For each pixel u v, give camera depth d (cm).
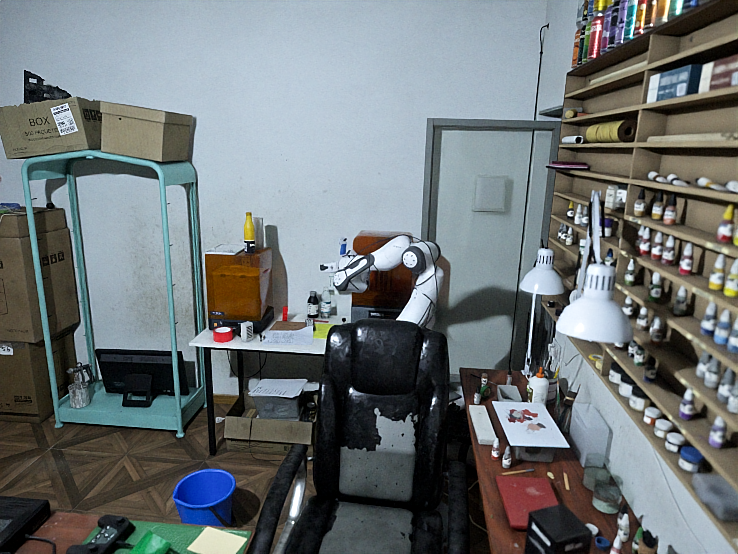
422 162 312.4
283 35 302.2
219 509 229.5
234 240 335.8
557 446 164.8
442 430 194.1
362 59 301.3
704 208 118.7
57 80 321.3
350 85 305.5
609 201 162.4
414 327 202.4
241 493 272.2
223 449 310.8
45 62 319.3
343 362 204.9
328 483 198.0
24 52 319.0
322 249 331.7
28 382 325.8
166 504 262.5
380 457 197.5
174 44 309.3
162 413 323.8
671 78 123.1
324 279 336.5
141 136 279.6
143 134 279.3
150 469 290.1
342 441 200.7
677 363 118.2
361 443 198.9
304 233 330.2
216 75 311.4
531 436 170.1
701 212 119.9
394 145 311.5
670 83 123.5
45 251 321.6
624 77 150.9
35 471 285.6
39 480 278.2
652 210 144.6
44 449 306.0
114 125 279.0
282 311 344.8
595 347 180.4
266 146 319.0
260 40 304.1
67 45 315.5
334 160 317.1
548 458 173.0
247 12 301.0
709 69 107.8
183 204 333.2
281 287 340.7
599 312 109.2
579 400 199.9
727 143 98.7
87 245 346.5
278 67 306.9
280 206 327.4
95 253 347.4
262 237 307.3
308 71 305.8
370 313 286.1
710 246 102.6
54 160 287.4
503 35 291.1
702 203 119.6
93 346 365.0
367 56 300.6
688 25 123.9
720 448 102.3
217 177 326.7
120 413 323.1
